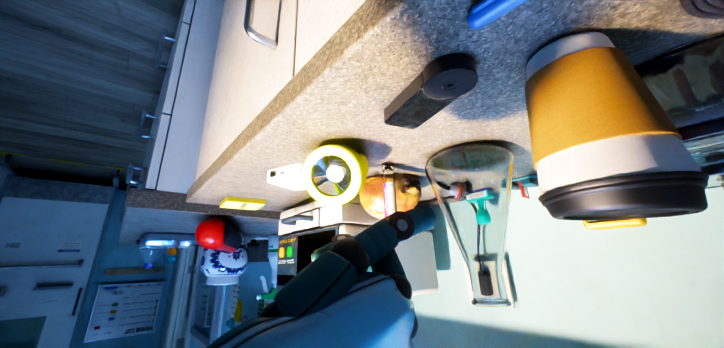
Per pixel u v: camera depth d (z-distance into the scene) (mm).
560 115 155
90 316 2960
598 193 135
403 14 153
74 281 2752
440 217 663
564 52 165
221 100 532
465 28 163
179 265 3156
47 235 2728
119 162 2832
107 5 1150
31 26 1246
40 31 1272
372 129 284
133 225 805
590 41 161
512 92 227
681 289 367
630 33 171
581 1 148
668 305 373
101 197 3041
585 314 433
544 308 473
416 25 160
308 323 96
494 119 270
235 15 591
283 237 612
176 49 711
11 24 1234
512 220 538
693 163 129
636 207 128
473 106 246
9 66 1484
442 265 635
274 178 383
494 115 262
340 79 206
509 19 158
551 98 162
